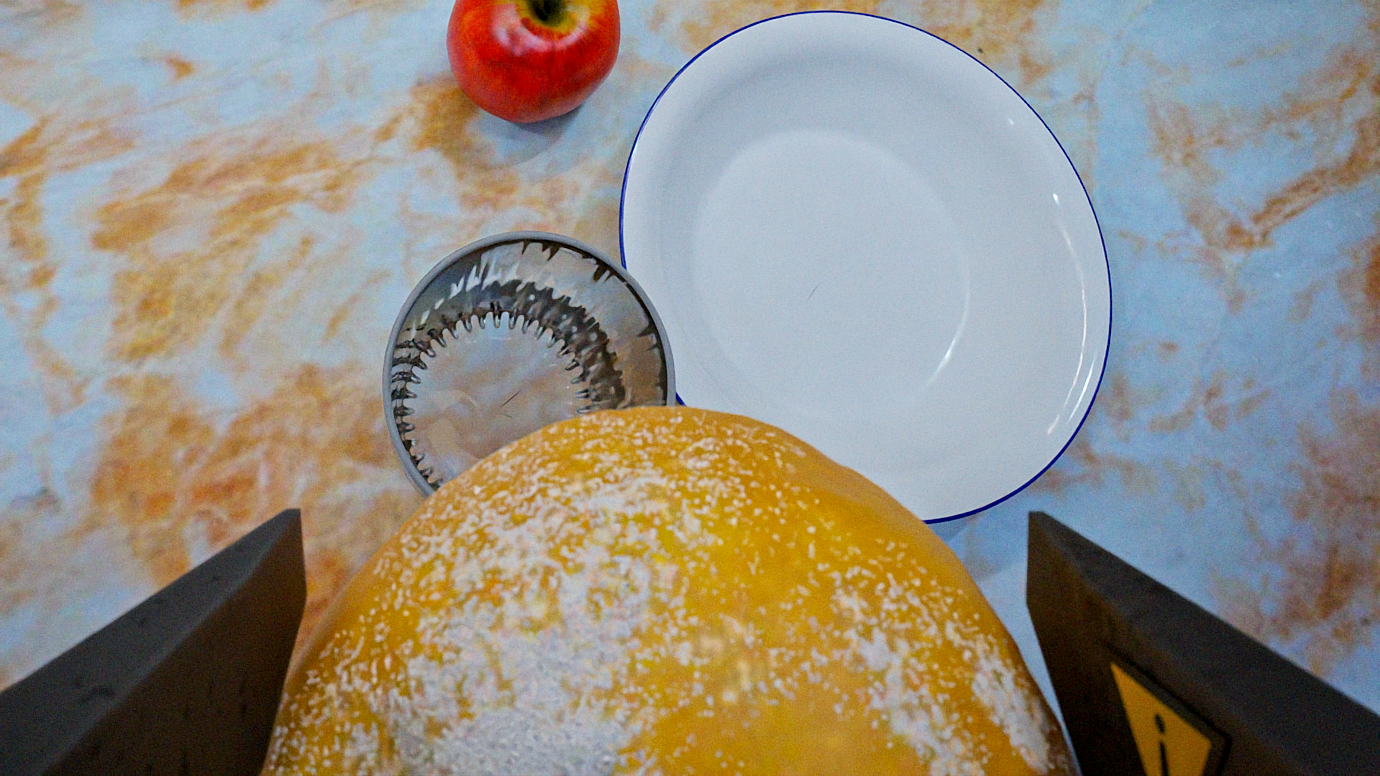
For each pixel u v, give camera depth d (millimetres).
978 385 418
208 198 415
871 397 421
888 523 108
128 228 406
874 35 445
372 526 378
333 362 398
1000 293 437
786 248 441
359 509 380
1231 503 431
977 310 439
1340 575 426
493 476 115
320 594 367
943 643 96
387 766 96
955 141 453
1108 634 93
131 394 383
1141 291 462
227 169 421
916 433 407
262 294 404
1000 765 90
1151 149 492
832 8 495
